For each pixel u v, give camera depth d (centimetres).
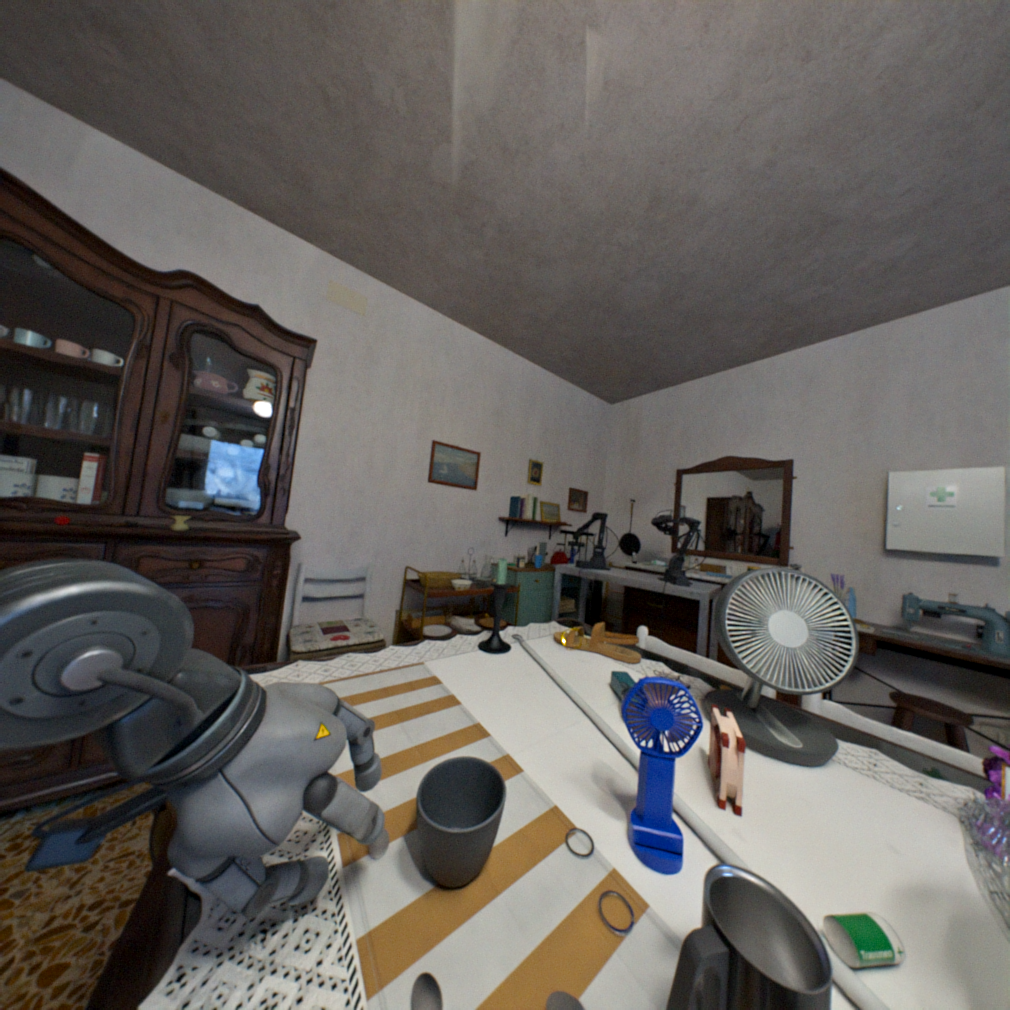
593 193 142.5
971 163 119.4
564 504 322.8
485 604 264.6
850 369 213.3
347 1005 21.5
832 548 210.8
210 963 22.7
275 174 147.3
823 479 218.0
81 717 13.3
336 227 171.9
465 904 27.7
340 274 194.2
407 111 119.9
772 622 54.8
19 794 100.7
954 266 160.7
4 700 11.6
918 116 108.2
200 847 17.7
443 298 219.0
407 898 27.7
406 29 99.7
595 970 24.3
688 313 211.1
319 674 64.1
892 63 97.3
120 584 14.0
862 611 197.3
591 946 25.7
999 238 145.2
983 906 31.7
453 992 22.4
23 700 11.9
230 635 132.7
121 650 14.0
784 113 110.6
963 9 86.7
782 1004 18.3
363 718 29.7
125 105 126.4
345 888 28.1
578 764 45.9
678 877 31.7
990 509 157.4
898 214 139.2
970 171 121.8
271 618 143.1
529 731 52.3
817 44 95.0
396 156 135.2
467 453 250.3
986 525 157.8
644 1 90.3
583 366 290.5
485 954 24.6
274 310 174.5
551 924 26.9
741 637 55.2
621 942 26.1
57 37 108.9
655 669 82.2
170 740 16.1
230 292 163.2
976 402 172.7
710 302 199.7
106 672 13.0
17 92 123.8
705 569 254.6
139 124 132.4
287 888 23.5
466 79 109.7
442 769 34.6
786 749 49.6
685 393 301.0
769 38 94.8
